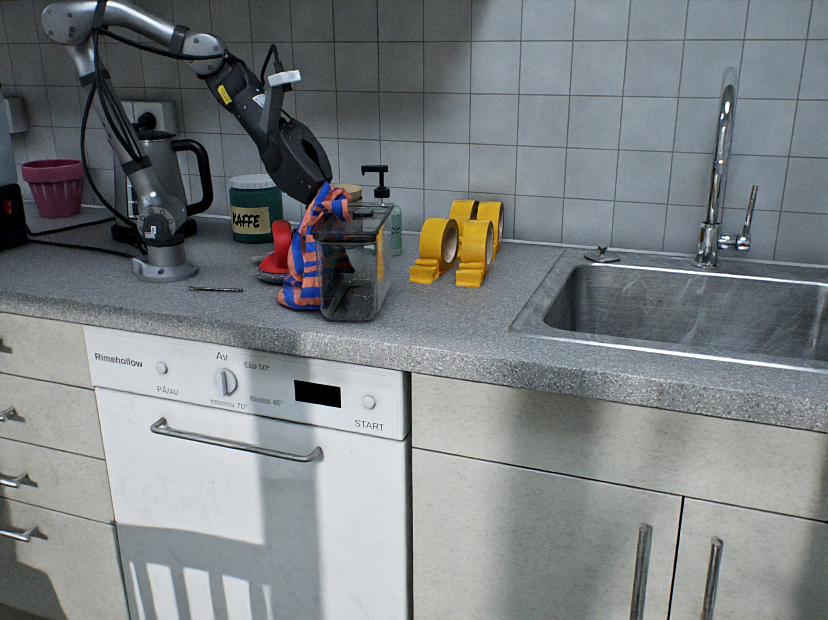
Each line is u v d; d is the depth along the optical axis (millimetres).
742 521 1043
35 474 1527
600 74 1470
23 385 1459
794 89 1365
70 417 1441
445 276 1407
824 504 997
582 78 1484
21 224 1627
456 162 1623
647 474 1070
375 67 1621
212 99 1780
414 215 1694
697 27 1388
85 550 1546
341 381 1183
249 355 1229
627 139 1490
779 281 1367
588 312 1493
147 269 1401
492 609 1237
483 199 1628
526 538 1172
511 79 1531
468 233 1383
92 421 1424
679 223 1504
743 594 1076
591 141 1514
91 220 1860
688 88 1424
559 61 1489
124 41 1259
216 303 1273
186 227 1700
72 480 1494
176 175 1664
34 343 1414
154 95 1832
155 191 1367
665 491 1069
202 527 1394
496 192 1613
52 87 1929
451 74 1569
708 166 1454
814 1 1314
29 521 1580
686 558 1089
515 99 1540
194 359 1272
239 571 1396
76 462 1474
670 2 1391
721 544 1064
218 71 1348
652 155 1483
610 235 1558
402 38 1582
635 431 1057
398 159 1667
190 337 1228
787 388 953
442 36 1552
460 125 1596
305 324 1177
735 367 1014
